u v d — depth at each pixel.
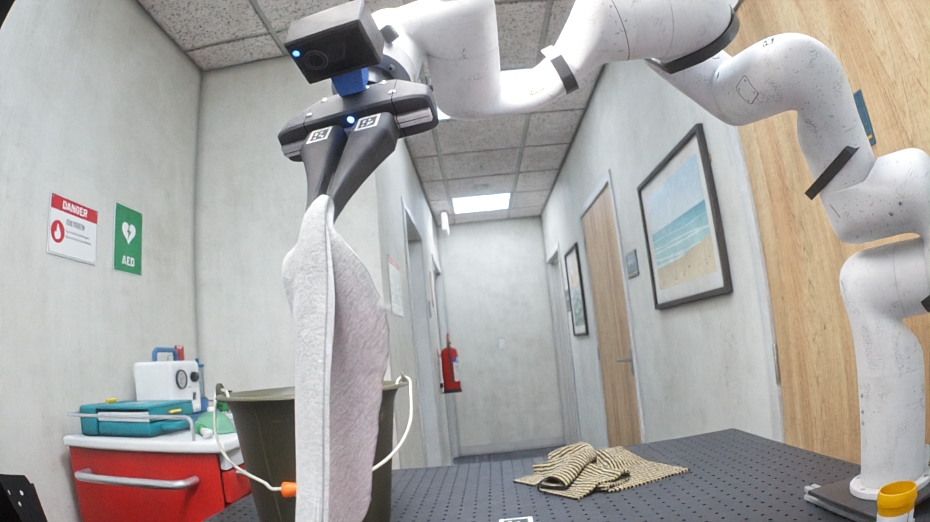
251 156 2.363
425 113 0.409
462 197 5.244
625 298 2.966
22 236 1.193
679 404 2.244
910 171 0.478
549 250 5.877
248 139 2.377
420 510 0.917
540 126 3.652
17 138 1.165
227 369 2.209
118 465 1.192
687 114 1.875
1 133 1.087
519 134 3.765
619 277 3.106
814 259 1.191
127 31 1.754
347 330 0.322
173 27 2.026
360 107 0.416
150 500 1.177
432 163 4.183
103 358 1.540
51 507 1.104
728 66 0.589
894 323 0.548
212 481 1.186
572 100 3.278
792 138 1.227
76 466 1.190
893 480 0.505
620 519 0.750
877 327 0.549
